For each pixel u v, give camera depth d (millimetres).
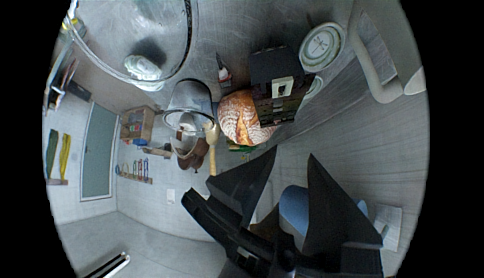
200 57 161
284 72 108
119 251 555
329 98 208
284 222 493
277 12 95
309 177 77
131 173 1673
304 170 363
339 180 187
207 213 64
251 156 1664
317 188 58
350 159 157
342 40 82
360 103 125
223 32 125
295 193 256
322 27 79
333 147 219
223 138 1936
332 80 188
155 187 1665
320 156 274
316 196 57
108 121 1450
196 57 160
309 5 74
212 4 87
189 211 65
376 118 87
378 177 77
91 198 725
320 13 77
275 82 93
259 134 266
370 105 99
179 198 1660
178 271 772
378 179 76
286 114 173
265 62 120
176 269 791
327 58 128
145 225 1436
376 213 63
